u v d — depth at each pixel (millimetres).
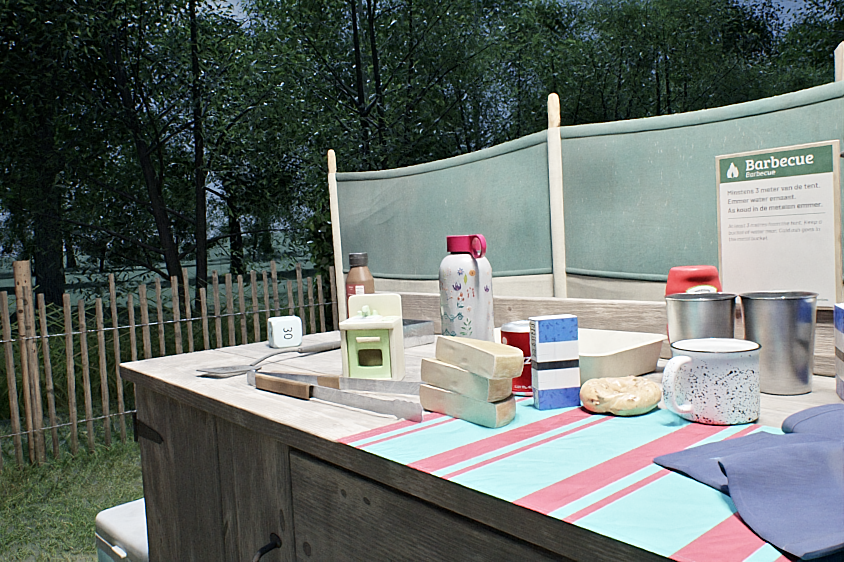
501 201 1689
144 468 1309
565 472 578
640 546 436
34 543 2522
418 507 650
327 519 785
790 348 794
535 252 1638
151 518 1299
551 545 497
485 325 910
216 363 1258
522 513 517
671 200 1325
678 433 671
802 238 891
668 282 928
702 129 1274
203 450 1066
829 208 864
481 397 730
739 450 598
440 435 708
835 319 790
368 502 716
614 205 1442
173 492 1190
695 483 538
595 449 635
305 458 815
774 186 913
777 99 1167
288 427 799
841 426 591
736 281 962
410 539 664
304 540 832
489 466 604
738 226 954
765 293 870
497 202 1698
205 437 1055
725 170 962
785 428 640
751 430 668
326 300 5013
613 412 743
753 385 689
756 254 938
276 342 1396
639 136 1376
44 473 3325
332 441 725
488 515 546
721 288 924
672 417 729
